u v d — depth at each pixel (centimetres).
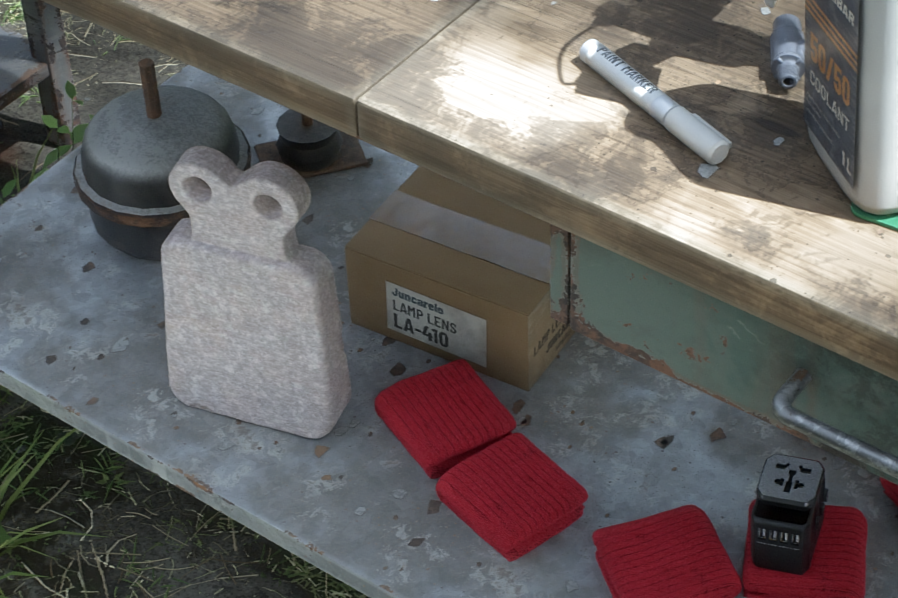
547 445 193.0
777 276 124.1
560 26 143.3
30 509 229.7
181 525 226.8
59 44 264.8
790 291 123.4
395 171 222.5
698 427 193.5
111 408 199.7
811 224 127.3
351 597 218.4
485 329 195.5
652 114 134.6
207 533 225.8
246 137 228.2
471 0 146.2
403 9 145.8
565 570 182.3
